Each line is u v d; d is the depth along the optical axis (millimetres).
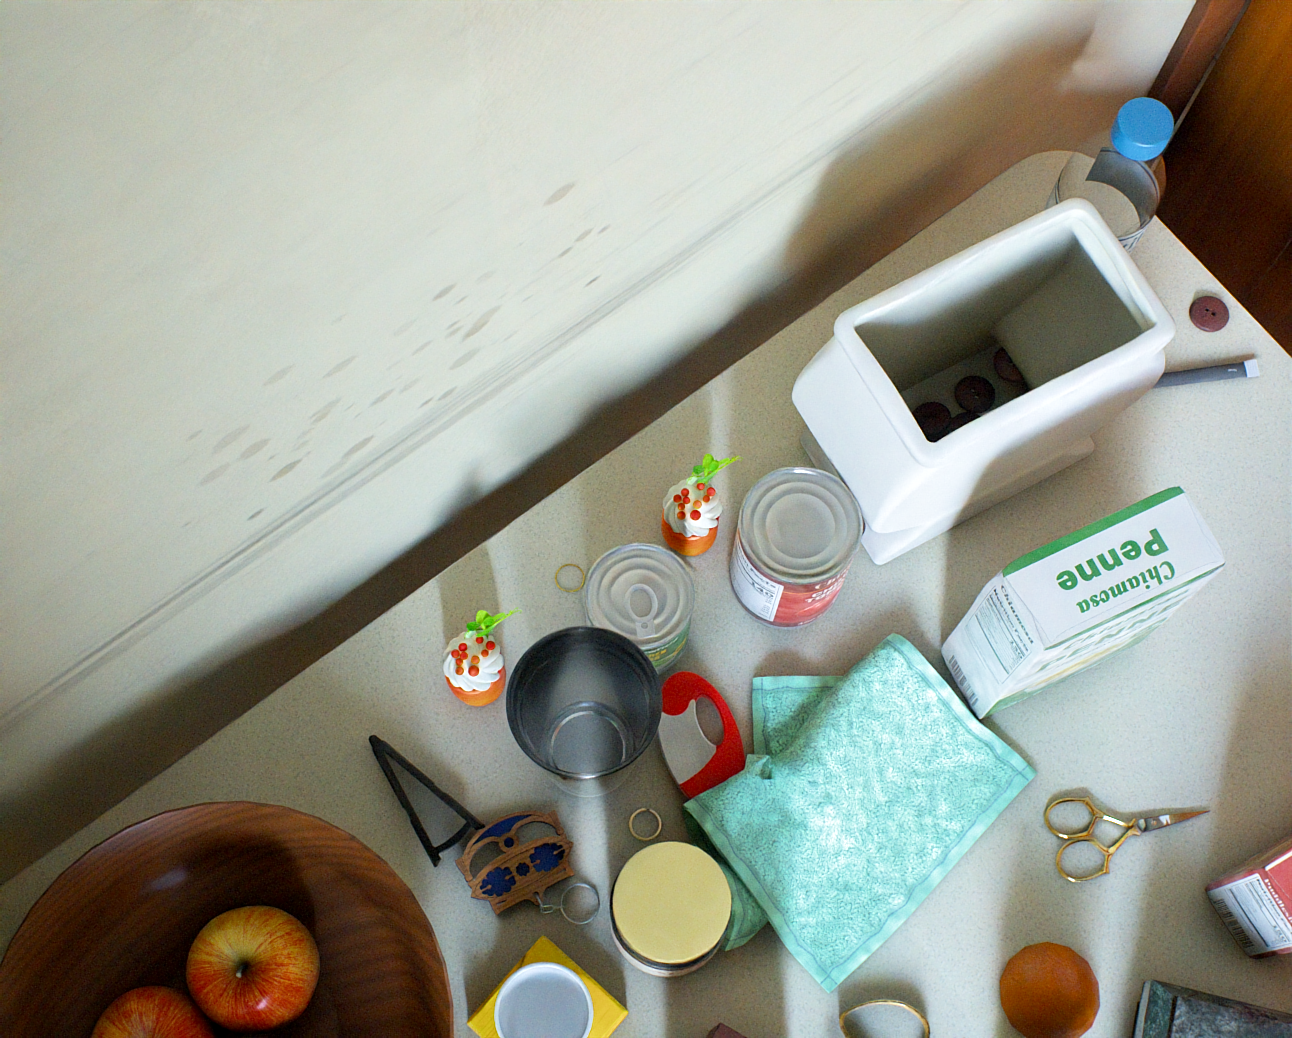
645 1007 1090
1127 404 1117
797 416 1212
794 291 1302
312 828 1055
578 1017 1057
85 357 743
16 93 584
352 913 1083
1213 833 1126
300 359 873
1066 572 981
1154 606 1001
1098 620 973
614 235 1002
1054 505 1194
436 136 784
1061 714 1149
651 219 1018
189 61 630
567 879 1114
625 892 1008
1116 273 1044
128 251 701
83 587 923
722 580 1175
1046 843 1123
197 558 988
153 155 661
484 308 967
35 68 581
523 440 1181
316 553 1101
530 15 753
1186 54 1418
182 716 1184
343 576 1167
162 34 608
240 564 1036
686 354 1257
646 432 1208
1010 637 1007
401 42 707
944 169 1299
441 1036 1020
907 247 1253
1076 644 998
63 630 950
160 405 819
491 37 747
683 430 1209
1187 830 1126
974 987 1095
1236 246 1625
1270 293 1626
